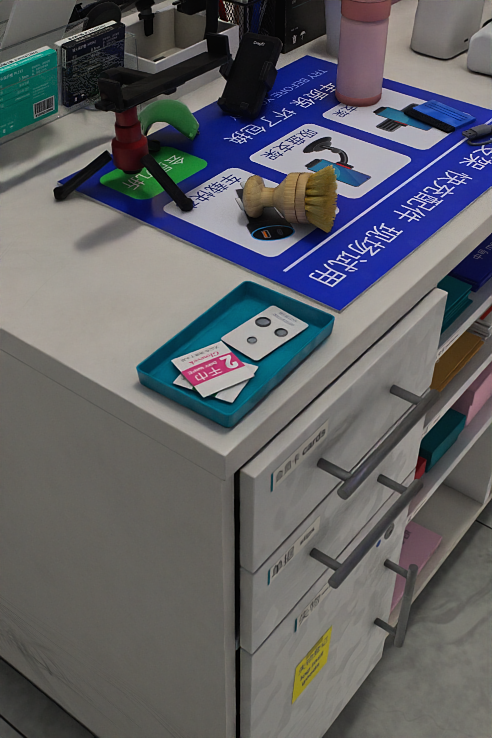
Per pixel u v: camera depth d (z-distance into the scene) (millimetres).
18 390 862
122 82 918
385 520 931
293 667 1016
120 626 1011
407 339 878
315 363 779
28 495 981
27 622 1211
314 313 812
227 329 812
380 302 847
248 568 804
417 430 1027
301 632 987
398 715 1383
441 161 1052
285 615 921
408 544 1502
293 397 752
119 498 847
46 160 1061
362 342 824
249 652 889
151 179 1020
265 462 736
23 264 895
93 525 915
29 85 943
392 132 1110
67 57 965
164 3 1476
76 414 814
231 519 764
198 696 974
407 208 971
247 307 837
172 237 933
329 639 1084
